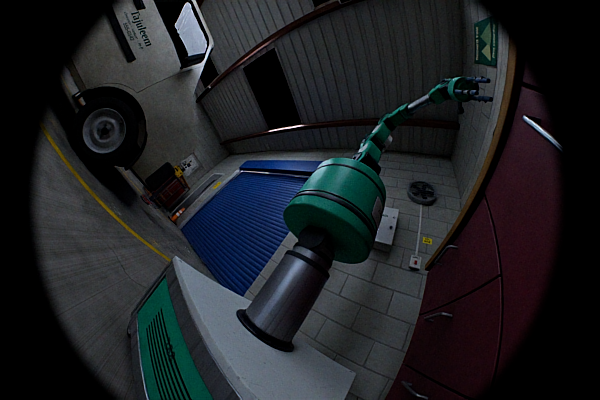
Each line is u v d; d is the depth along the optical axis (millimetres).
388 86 1780
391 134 2300
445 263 410
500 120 148
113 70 555
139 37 585
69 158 410
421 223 1390
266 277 1594
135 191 1838
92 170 703
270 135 4031
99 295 226
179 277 301
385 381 600
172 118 1144
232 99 3675
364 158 653
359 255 465
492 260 166
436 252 513
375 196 465
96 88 504
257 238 2251
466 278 244
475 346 112
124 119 797
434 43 989
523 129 96
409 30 1049
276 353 247
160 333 193
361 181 465
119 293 318
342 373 284
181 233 2863
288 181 3180
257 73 2719
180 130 1257
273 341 287
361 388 619
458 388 83
